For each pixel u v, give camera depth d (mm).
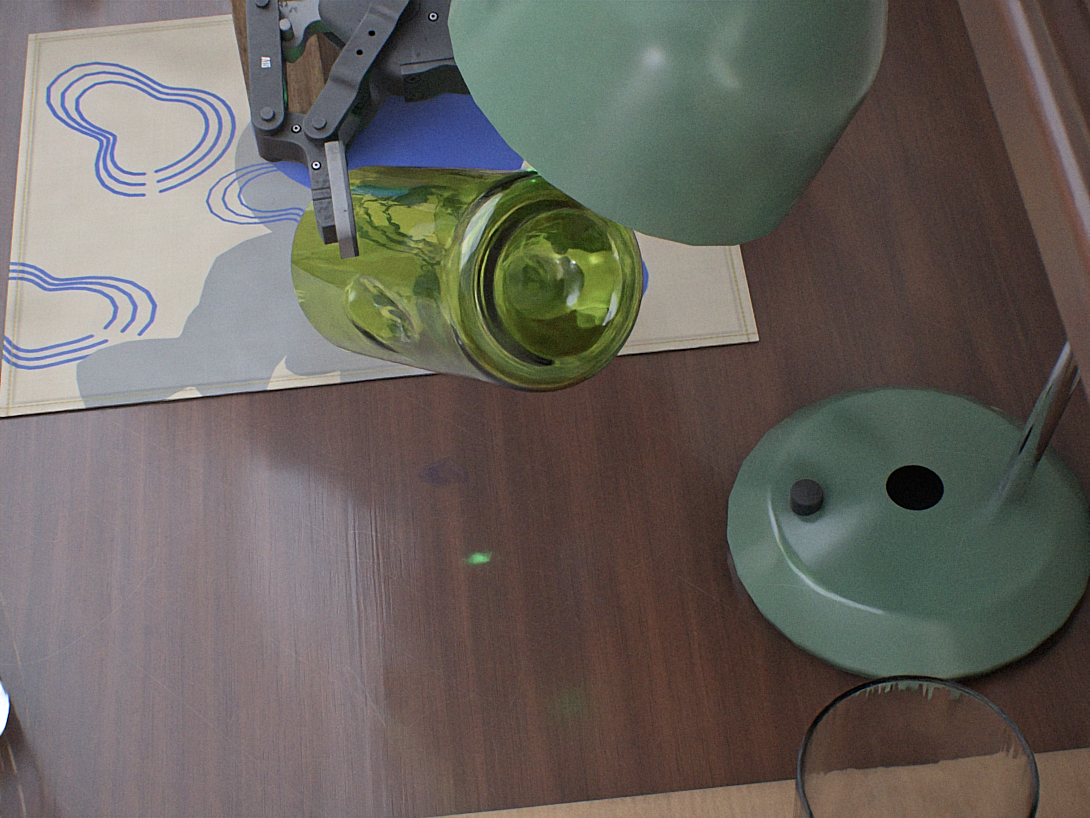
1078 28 337
